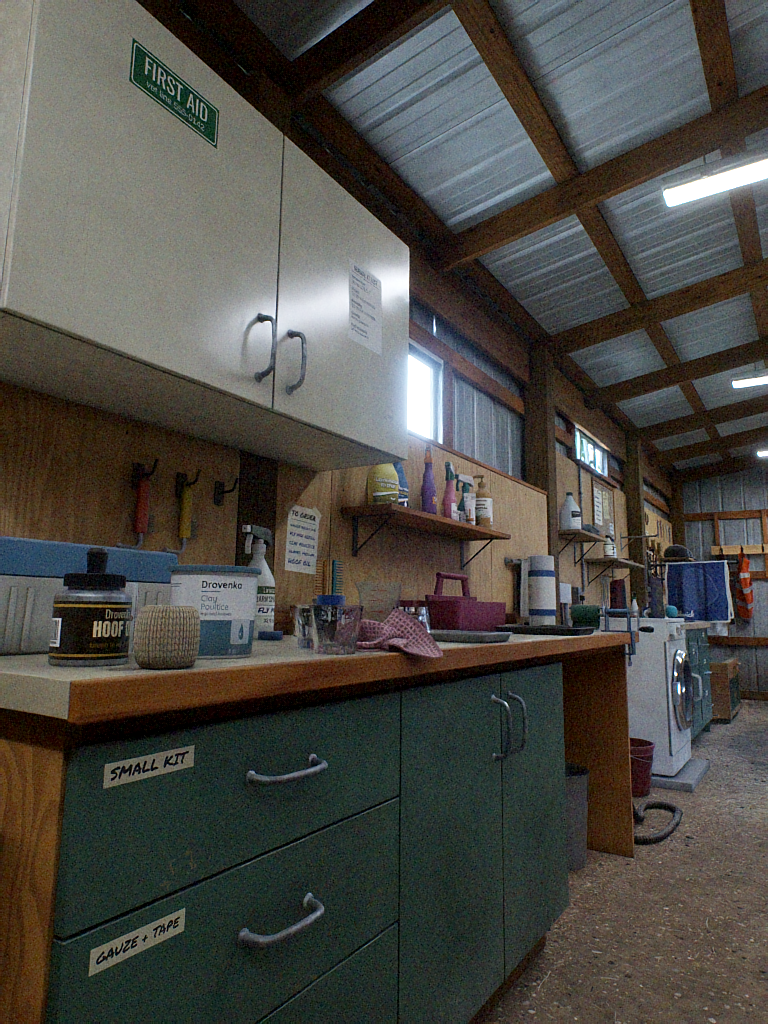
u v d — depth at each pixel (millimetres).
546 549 3679
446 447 2726
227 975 803
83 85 1051
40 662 842
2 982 674
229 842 821
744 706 6746
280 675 878
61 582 1009
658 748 3601
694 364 4664
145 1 1756
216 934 794
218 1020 787
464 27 2013
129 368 1146
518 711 1626
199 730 795
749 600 7252
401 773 1162
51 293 979
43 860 665
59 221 999
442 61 2170
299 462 1866
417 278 2851
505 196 2855
